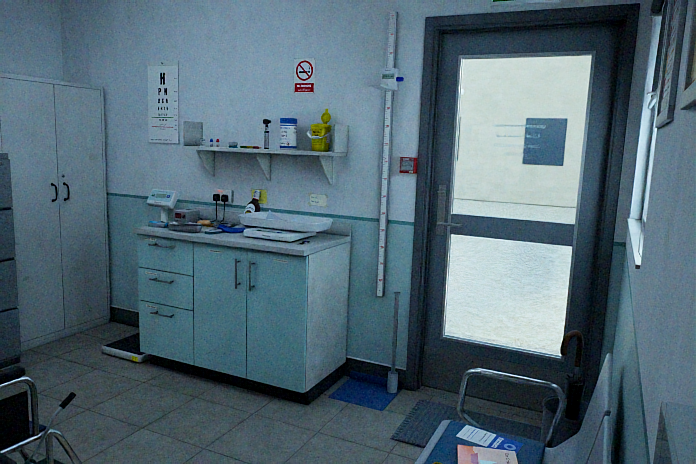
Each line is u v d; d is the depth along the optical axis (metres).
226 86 3.620
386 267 3.290
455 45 3.027
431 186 3.155
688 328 0.576
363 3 3.146
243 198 3.674
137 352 3.593
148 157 3.987
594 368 2.848
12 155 3.491
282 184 3.529
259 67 3.494
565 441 1.912
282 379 3.047
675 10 1.151
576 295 2.921
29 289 3.686
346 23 3.205
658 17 2.376
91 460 2.484
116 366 3.509
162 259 3.317
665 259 0.866
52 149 3.735
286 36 3.384
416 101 3.085
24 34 3.954
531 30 2.852
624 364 1.672
